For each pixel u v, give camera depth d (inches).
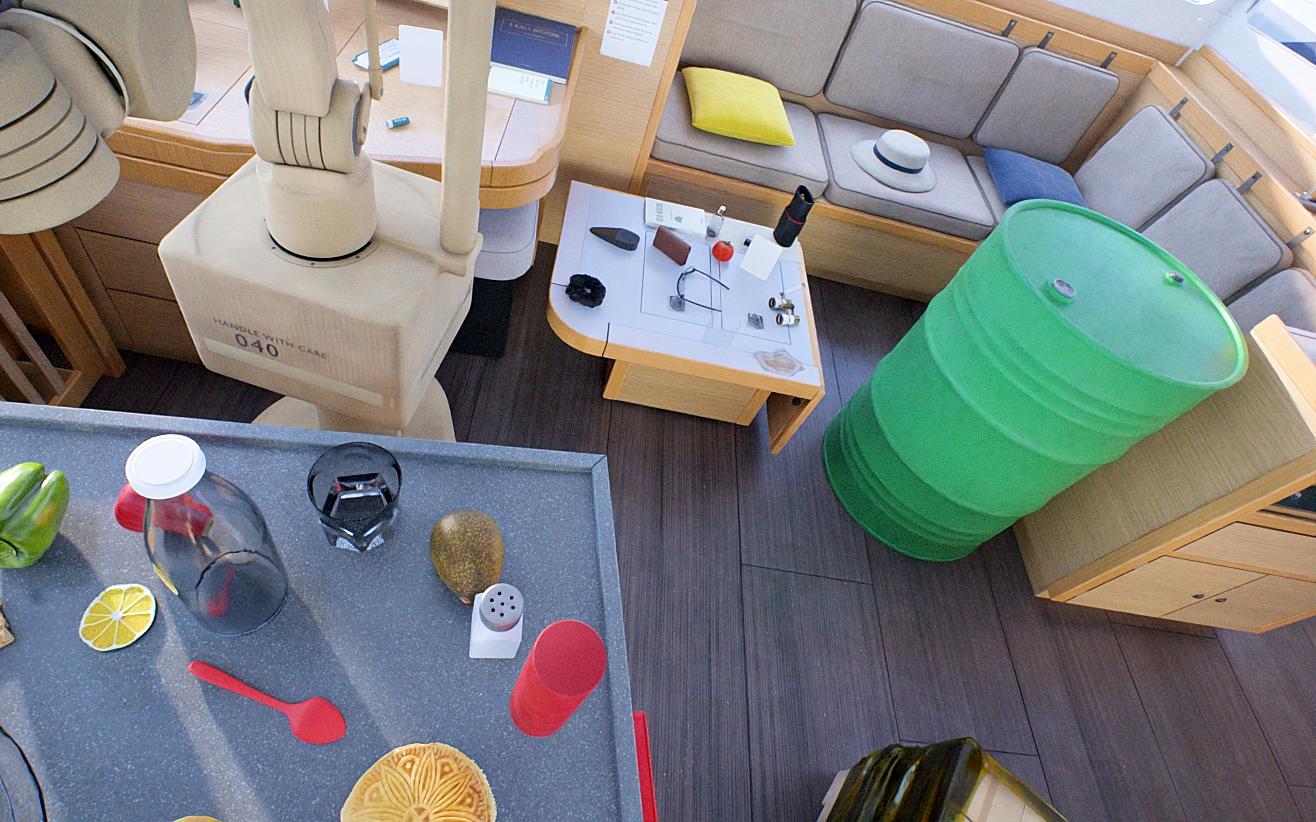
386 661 24.82
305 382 41.82
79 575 24.15
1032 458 60.46
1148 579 68.04
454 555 25.20
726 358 68.17
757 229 83.32
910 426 67.98
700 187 92.58
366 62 58.47
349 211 35.52
